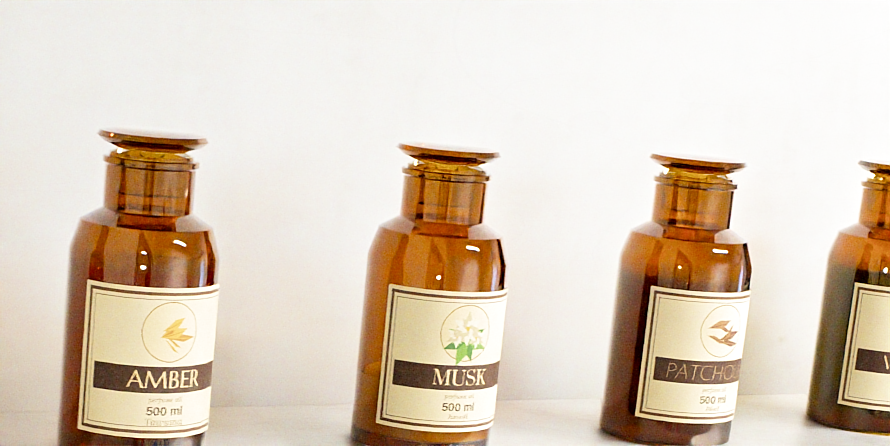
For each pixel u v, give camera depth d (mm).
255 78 1338
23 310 1302
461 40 1401
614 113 1470
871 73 1568
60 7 1268
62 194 1296
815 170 1564
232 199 1350
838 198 1581
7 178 1278
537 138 1446
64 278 1309
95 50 1285
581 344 1503
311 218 1379
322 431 1331
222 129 1336
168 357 1184
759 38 1513
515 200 1449
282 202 1367
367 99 1378
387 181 1399
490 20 1407
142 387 1184
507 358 1476
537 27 1425
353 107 1375
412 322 1261
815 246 1581
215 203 1345
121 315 1176
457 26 1397
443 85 1402
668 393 1361
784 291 1577
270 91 1345
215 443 1273
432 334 1260
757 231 1552
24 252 1293
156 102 1311
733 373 1375
